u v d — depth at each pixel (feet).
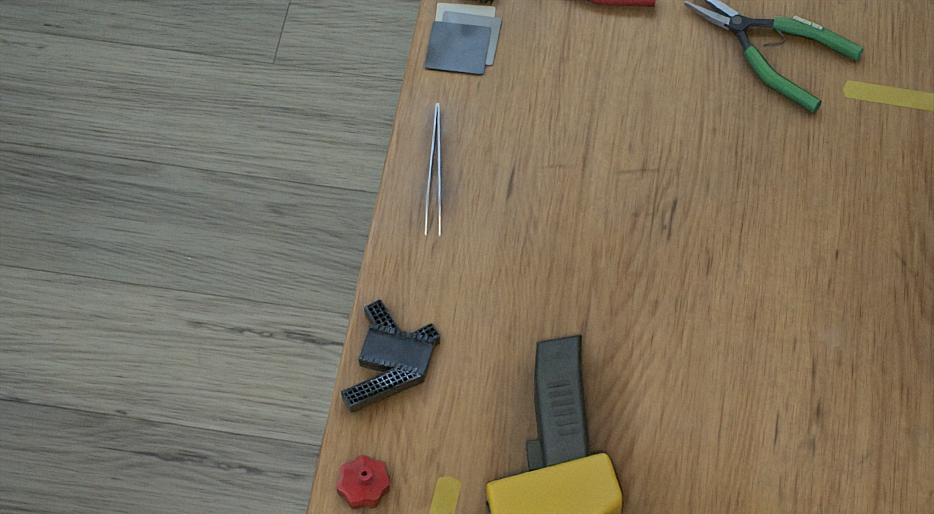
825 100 5.234
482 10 5.396
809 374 4.793
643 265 4.959
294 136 8.794
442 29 5.355
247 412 8.055
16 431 8.010
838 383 4.779
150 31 9.112
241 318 8.293
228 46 9.065
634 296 4.911
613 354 4.823
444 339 4.845
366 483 4.579
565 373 4.664
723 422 4.723
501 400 4.755
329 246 8.484
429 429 4.713
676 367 4.803
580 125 5.191
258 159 8.727
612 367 4.803
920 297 4.909
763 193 5.076
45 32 9.110
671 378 4.787
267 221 8.553
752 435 4.704
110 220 8.556
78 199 8.614
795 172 5.110
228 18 9.153
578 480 4.495
